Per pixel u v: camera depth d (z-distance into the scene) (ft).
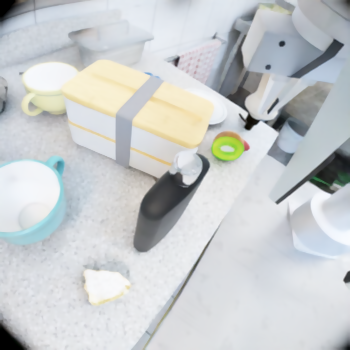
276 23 0.559
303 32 0.542
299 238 1.507
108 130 0.880
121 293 0.673
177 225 0.921
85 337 0.604
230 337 1.045
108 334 0.627
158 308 0.714
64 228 0.790
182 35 2.781
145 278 0.763
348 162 5.944
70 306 0.645
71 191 0.886
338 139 0.199
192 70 3.082
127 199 0.933
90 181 0.938
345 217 1.243
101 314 0.657
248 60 0.662
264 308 1.178
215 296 1.159
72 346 0.577
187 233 0.911
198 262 1.259
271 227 1.538
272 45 0.584
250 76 6.299
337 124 0.194
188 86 1.626
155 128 0.791
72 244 0.764
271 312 1.172
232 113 1.559
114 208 0.893
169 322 1.025
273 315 1.164
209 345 1.000
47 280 0.670
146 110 0.840
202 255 1.291
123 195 0.940
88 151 1.030
